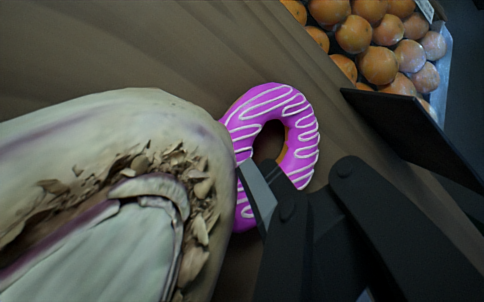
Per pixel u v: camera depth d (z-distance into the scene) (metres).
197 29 0.239
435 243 0.061
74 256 0.077
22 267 0.076
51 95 0.187
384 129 0.339
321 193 0.087
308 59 0.309
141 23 0.214
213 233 0.100
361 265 0.079
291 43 0.298
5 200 0.080
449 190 2.064
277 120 0.272
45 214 0.080
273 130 0.267
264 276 0.071
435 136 0.279
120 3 0.209
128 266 0.081
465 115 2.457
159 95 0.114
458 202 2.095
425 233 0.062
